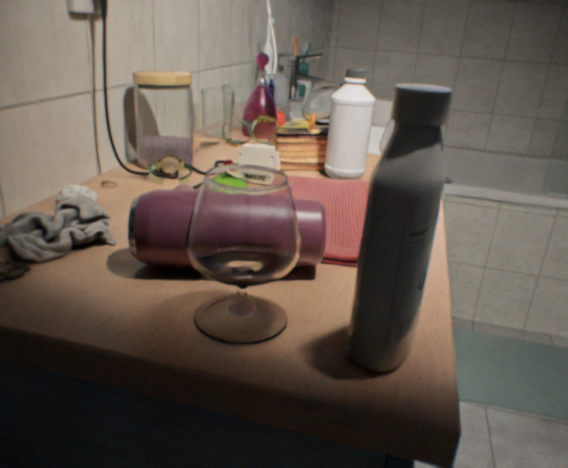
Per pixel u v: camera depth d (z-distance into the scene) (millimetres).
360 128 812
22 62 623
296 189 772
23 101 635
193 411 402
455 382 388
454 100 2566
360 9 2530
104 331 421
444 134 2635
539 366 1898
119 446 439
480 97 2530
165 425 415
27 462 480
